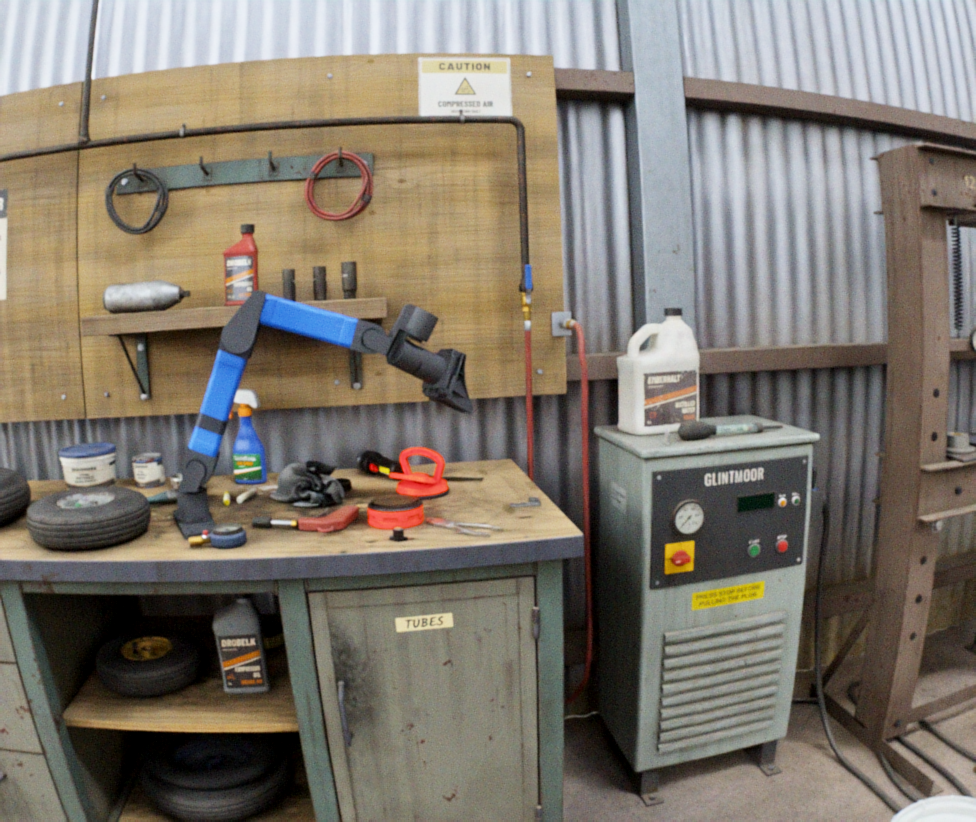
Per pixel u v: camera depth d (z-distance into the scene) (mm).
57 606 1327
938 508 1665
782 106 2000
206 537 1211
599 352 2083
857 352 2115
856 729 1853
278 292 1793
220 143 1729
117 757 1490
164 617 1778
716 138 2077
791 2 2099
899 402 1725
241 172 1740
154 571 1140
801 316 2189
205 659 1551
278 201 1771
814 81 2118
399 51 1910
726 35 2057
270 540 1264
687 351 1802
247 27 1817
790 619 1738
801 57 2119
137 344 1734
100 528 1162
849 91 2146
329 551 1206
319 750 1249
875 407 2270
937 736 1746
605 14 1999
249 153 1745
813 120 2134
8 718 1136
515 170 1866
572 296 2054
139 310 1529
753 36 2072
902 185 1637
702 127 2081
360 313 1608
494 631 1287
